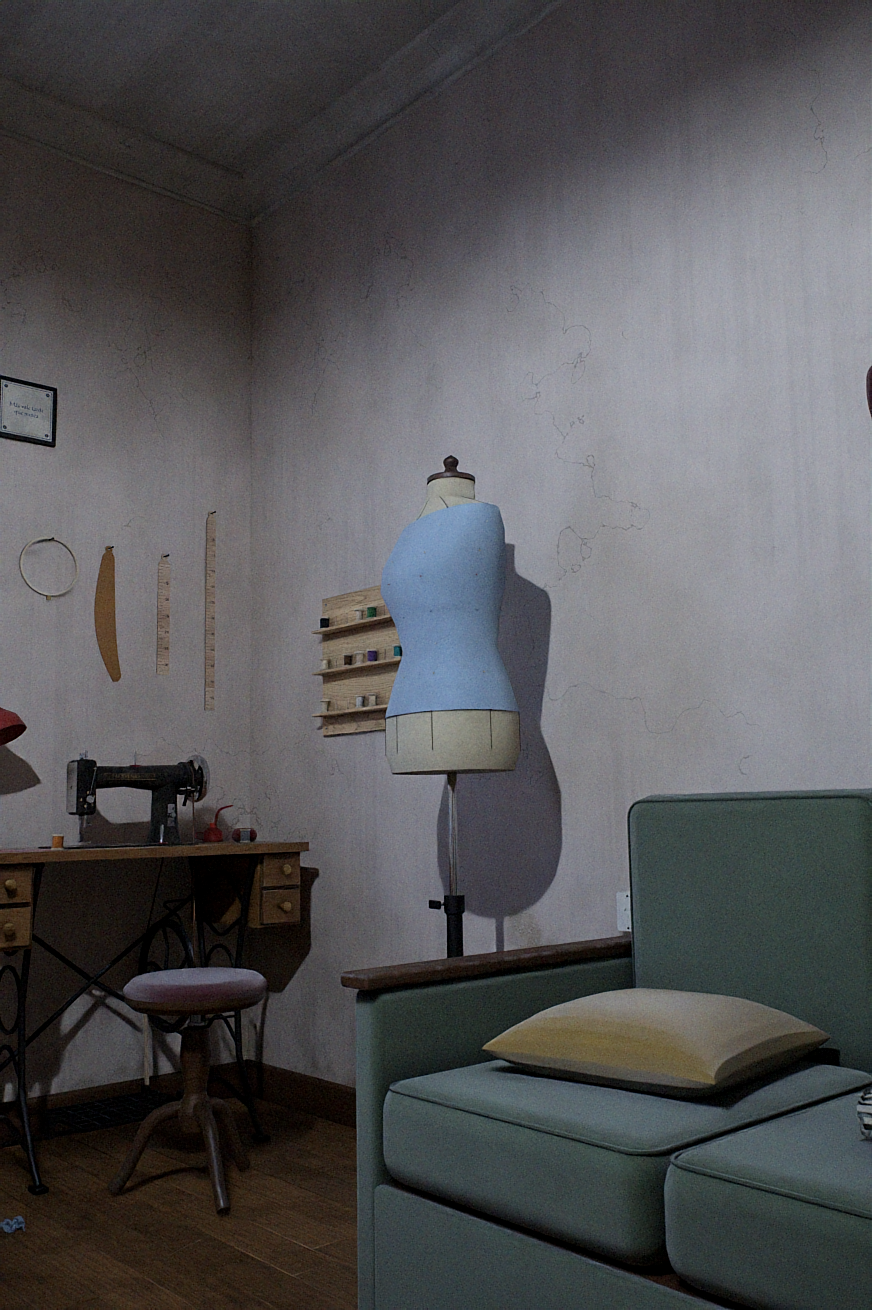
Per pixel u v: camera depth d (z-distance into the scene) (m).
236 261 3.821
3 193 3.309
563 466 2.716
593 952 2.146
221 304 3.763
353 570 3.306
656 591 2.482
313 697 3.408
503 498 2.861
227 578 3.663
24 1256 2.228
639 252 2.589
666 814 2.154
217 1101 2.645
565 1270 1.463
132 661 3.414
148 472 3.519
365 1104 1.808
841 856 1.883
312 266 3.583
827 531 2.187
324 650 3.360
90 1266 2.173
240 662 3.660
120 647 3.394
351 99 3.338
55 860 2.720
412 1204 1.688
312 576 3.458
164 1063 3.341
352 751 3.247
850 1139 1.412
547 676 2.704
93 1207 2.505
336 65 3.217
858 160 2.196
